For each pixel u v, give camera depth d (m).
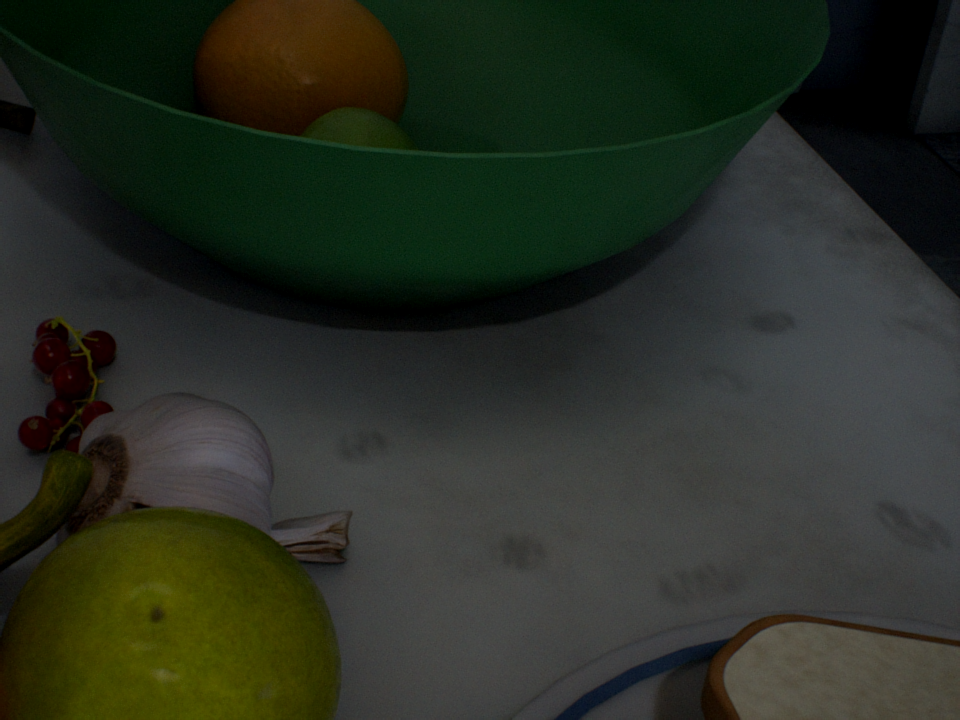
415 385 0.480
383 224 0.428
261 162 0.411
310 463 0.445
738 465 0.467
